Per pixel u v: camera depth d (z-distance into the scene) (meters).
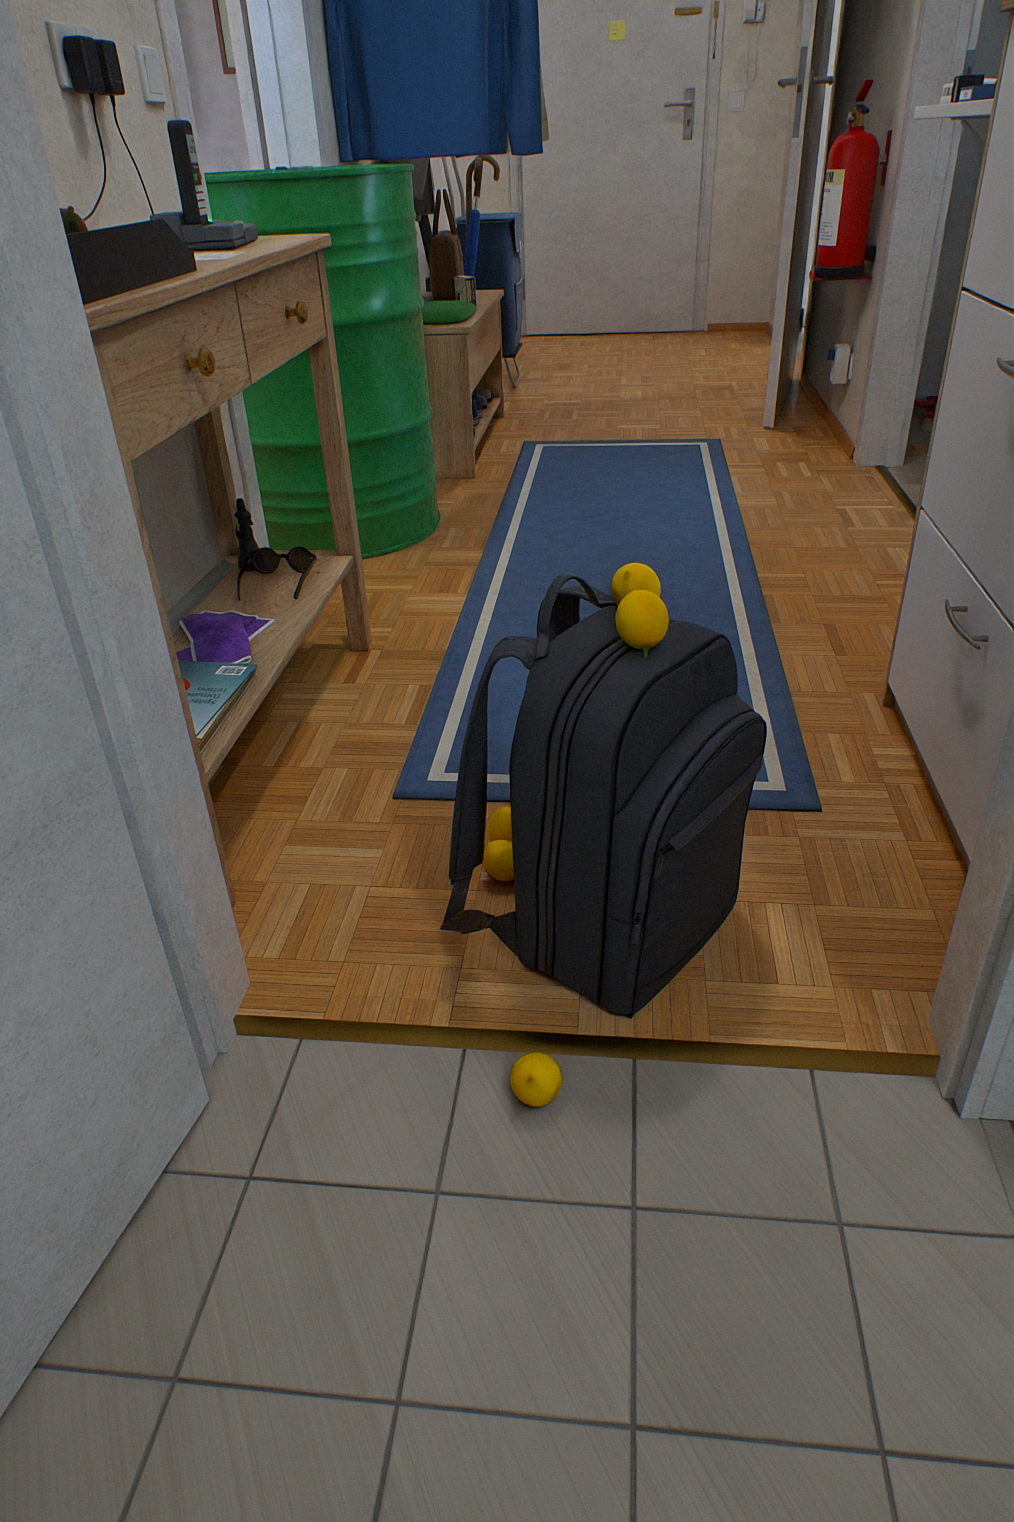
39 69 1.419
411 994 1.271
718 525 2.724
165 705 1.037
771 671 1.977
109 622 0.896
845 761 1.696
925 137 2.685
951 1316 0.901
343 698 1.965
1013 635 1.238
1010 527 1.257
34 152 0.786
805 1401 0.846
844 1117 1.087
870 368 3.016
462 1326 0.911
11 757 0.773
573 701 1.067
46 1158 0.870
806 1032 1.191
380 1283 0.949
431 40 2.699
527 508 2.918
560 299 5.406
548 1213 1.004
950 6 2.532
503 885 1.450
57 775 0.825
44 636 0.792
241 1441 0.837
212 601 1.849
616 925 1.139
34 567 0.772
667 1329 0.901
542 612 1.131
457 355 3.019
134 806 0.976
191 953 1.113
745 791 1.246
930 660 1.570
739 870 1.361
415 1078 1.156
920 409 3.762
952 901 1.381
